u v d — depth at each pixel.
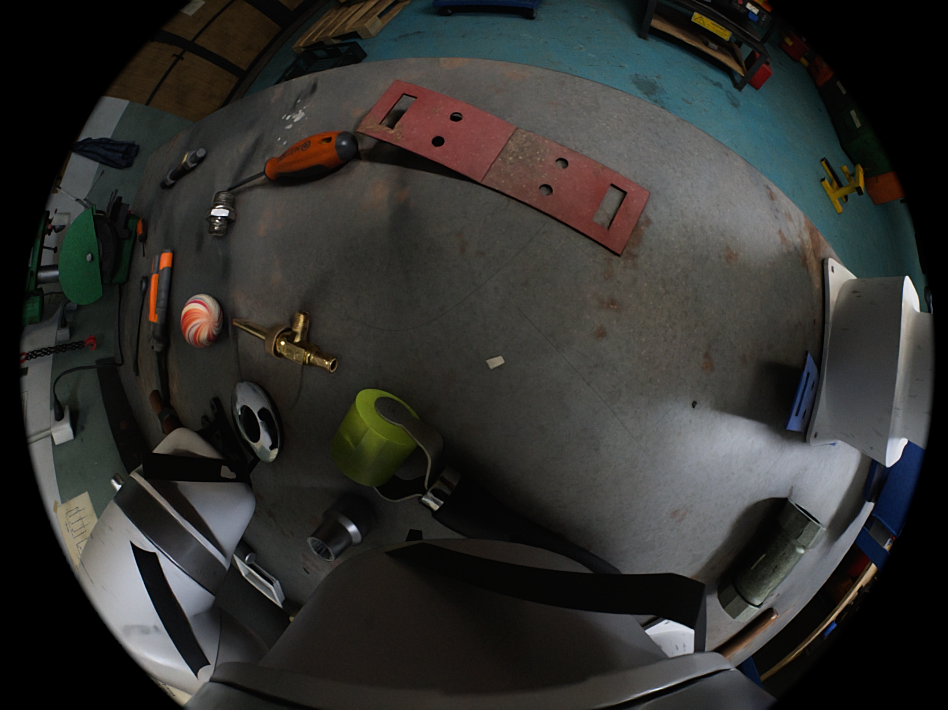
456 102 0.109
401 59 0.121
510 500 0.142
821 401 0.087
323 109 0.136
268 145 0.148
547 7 0.708
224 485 0.105
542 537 0.121
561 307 0.126
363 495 0.161
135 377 0.276
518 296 0.129
